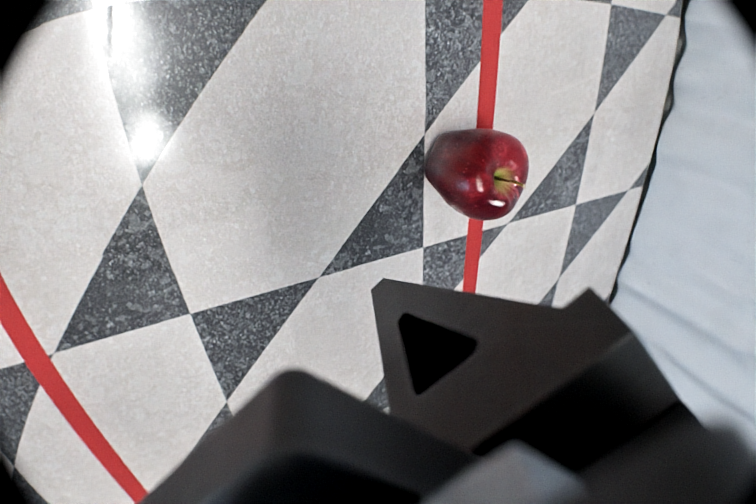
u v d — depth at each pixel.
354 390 0.466
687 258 0.521
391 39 0.290
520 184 0.285
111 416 0.332
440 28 0.303
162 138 0.252
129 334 0.306
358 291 0.395
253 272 0.332
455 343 0.067
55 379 0.291
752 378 0.469
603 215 0.532
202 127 0.261
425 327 0.069
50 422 0.305
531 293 0.539
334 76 0.285
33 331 0.266
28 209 0.230
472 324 0.052
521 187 0.310
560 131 0.417
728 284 0.473
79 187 0.241
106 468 0.355
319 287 0.371
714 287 0.496
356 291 0.394
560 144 0.427
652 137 0.503
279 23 0.251
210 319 0.334
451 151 0.307
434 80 0.323
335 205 0.337
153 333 0.315
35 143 0.215
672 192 0.524
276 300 0.356
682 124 0.480
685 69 0.452
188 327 0.328
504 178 0.309
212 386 0.369
